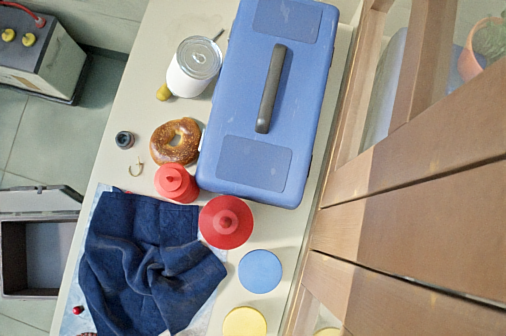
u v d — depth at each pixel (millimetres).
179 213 806
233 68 708
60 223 1619
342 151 637
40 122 1679
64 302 793
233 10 881
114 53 1645
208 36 872
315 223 674
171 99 852
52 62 1370
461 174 214
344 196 506
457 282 187
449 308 187
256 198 691
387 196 336
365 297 319
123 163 833
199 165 688
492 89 200
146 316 769
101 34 1471
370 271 328
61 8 1310
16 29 1283
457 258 194
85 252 766
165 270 779
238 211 628
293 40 717
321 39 719
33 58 1270
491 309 155
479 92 214
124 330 764
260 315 714
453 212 212
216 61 750
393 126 373
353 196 459
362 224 390
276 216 827
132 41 1471
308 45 717
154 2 880
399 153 334
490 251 167
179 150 809
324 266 510
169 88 820
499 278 154
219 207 627
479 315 160
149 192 826
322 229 596
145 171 832
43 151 1663
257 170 685
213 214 624
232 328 709
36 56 1272
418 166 283
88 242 760
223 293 805
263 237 821
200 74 735
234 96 702
